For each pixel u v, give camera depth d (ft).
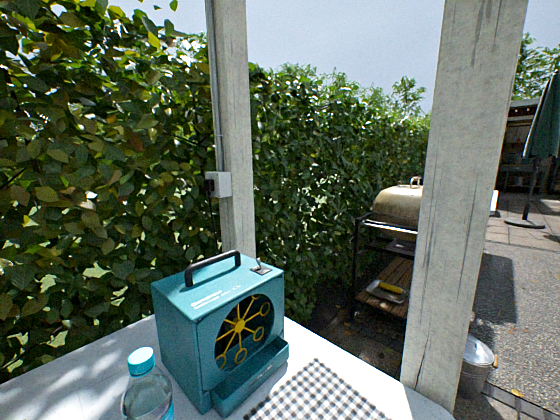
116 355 1.948
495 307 6.304
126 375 1.765
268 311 1.919
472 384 3.860
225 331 1.743
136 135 2.372
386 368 4.557
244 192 2.796
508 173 24.001
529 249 10.048
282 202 4.646
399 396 1.574
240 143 2.657
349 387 1.635
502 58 1.097
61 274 2.194
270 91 3.593
